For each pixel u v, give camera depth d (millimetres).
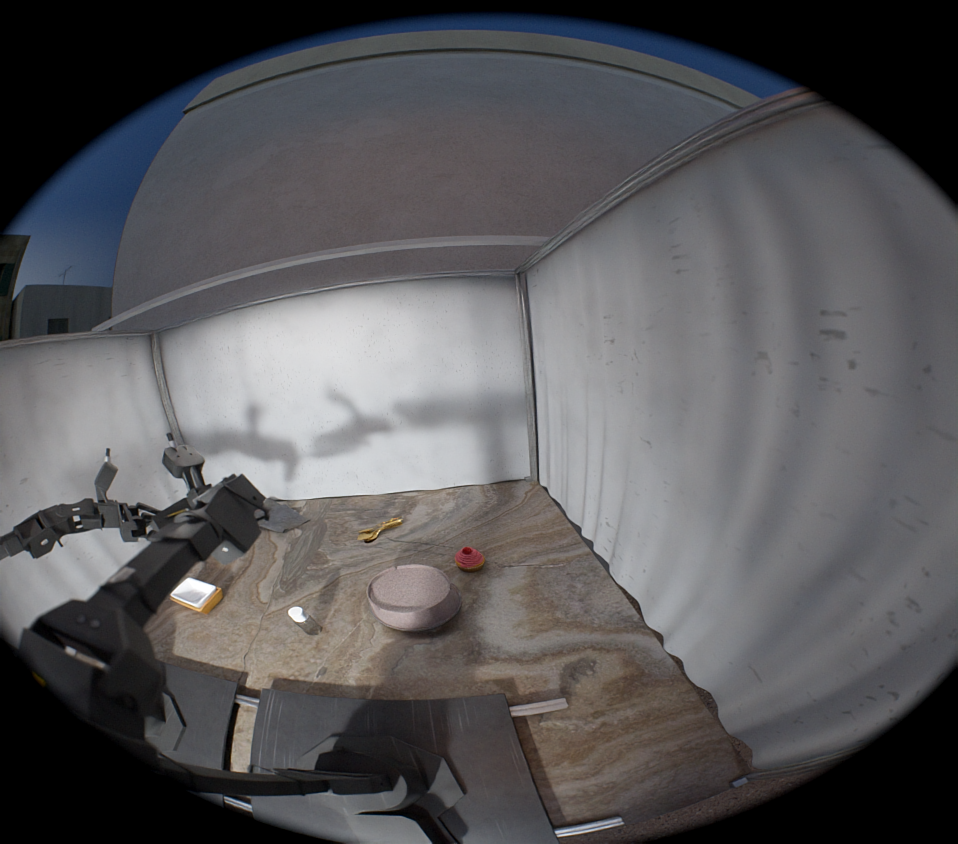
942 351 61
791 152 67
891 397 112
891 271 73
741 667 224
